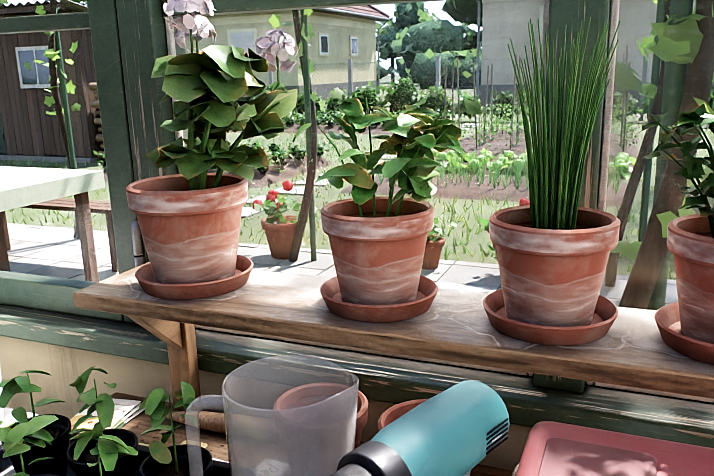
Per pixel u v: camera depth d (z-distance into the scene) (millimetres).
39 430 671
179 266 774
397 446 453
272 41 742
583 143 604
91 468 724
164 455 700
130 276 871
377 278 686
